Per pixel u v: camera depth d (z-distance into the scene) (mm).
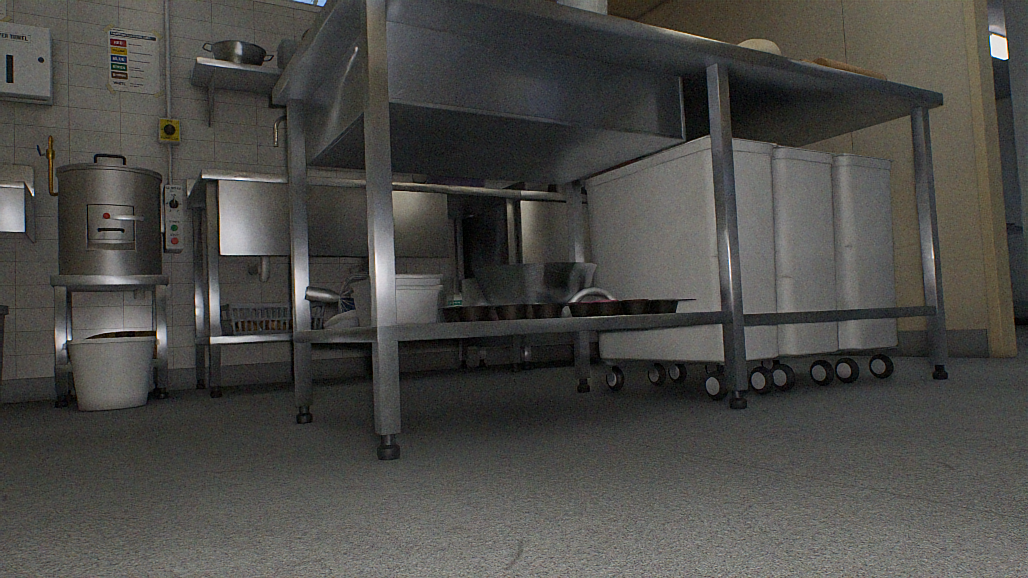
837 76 1900
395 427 1227
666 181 1964
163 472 1202
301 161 1823
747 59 1719
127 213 2740
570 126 1612
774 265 1922
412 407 2032
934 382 2050
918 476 925
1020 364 2508
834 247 2140
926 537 679
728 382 1689
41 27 2938
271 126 3510
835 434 1267
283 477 1112
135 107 3206
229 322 2803
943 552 636
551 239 3499
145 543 782
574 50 1591
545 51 1583
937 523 721
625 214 2127
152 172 2846
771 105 2083
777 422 1437
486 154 1837
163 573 678
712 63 1714
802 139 2510
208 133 3357
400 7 1340
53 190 3022
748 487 908
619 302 1585
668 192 1959
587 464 1103
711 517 781
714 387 1849
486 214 3729
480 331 1325
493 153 1830
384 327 1229
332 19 1378
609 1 4514
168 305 3217
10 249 2930
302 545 747
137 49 3226
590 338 3578
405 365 3784
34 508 978
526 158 1902
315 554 715
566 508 847
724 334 1699
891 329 2182
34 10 3033
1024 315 6873
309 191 2890
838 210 2125
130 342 2413
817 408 1617
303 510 897
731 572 611
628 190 2110
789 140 2516
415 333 1258
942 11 3026
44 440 1686
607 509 834
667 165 1958
